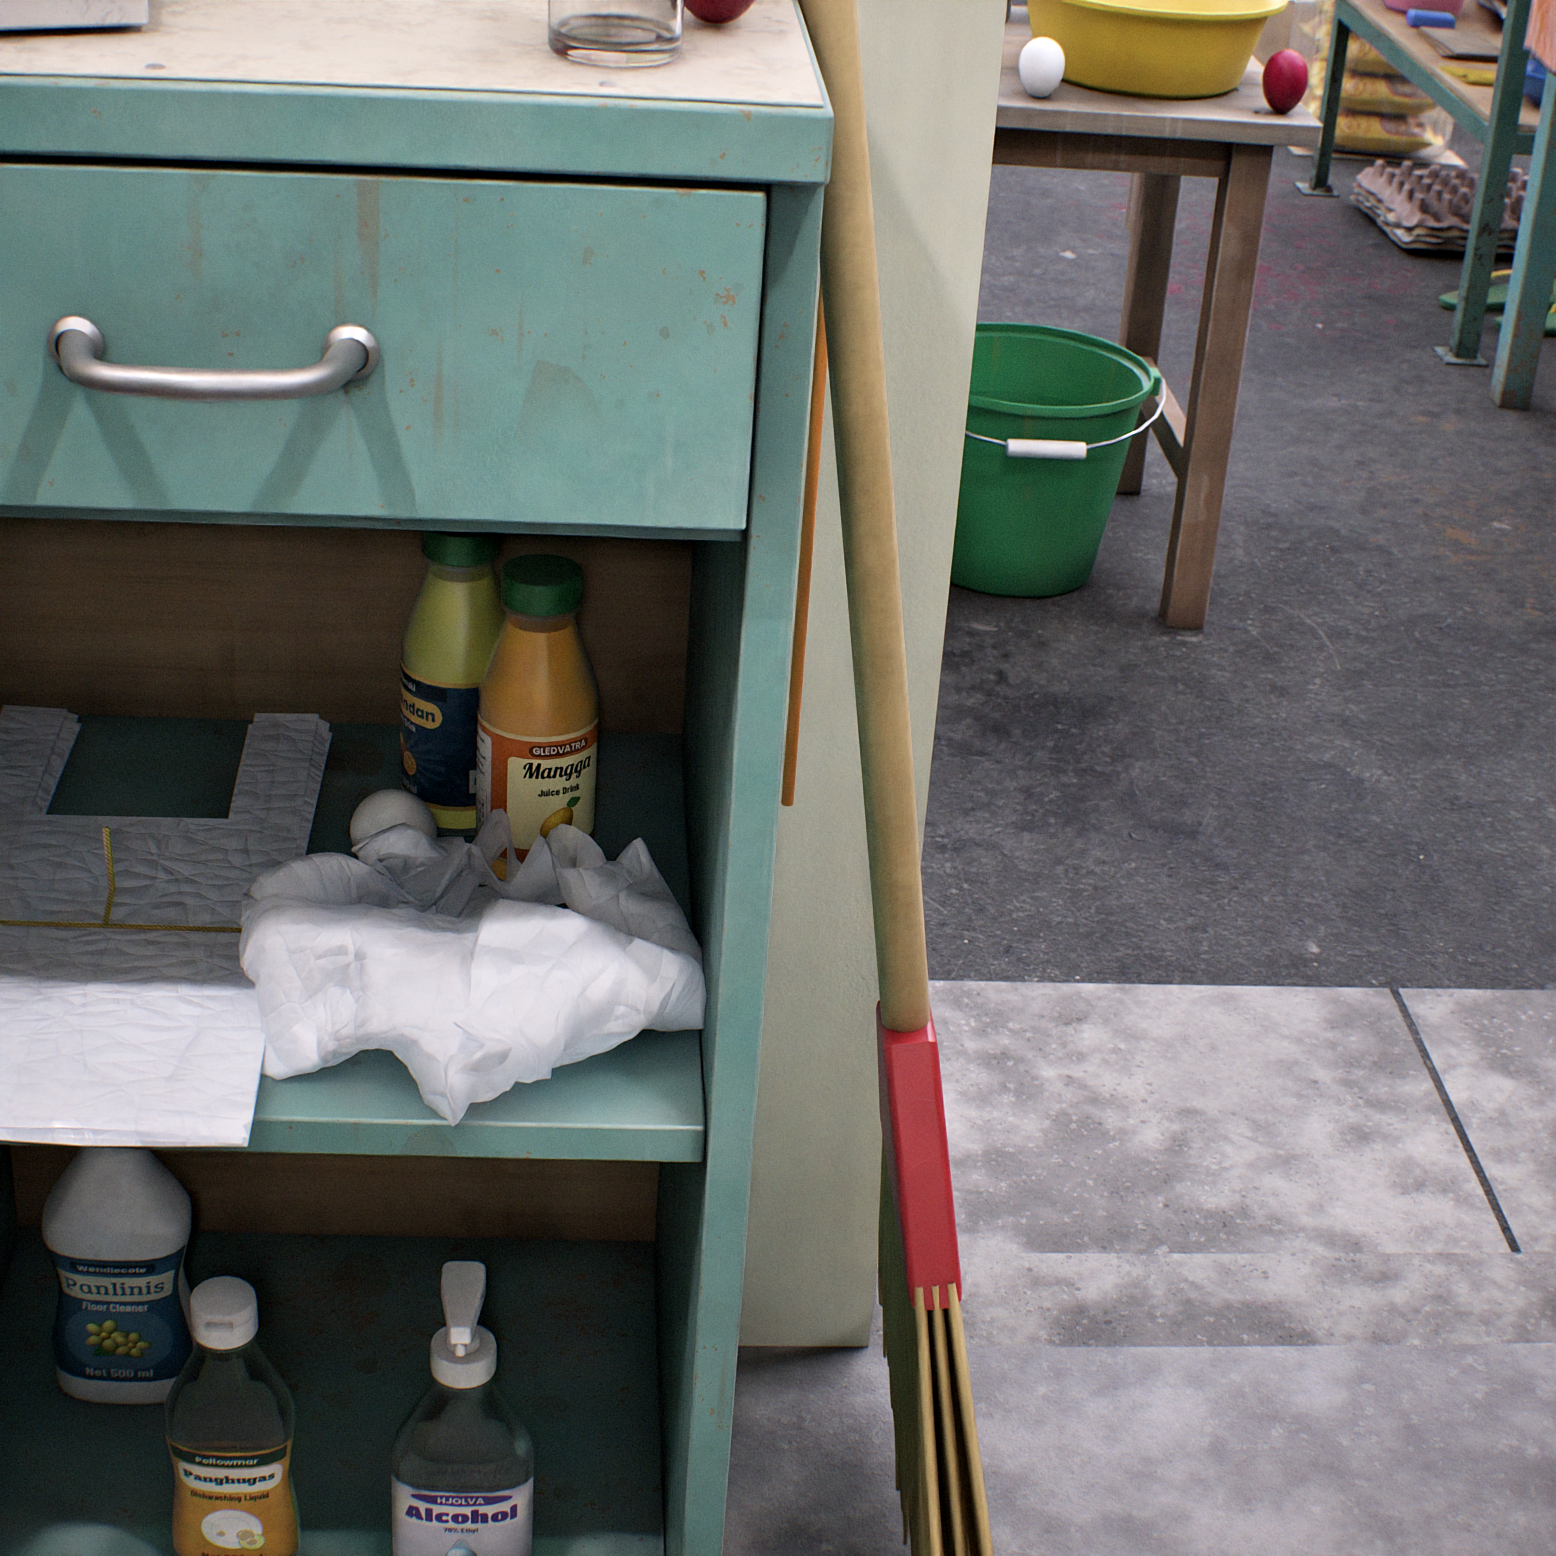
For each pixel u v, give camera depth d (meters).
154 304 0.946
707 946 1.204
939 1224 1.326
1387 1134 1.986
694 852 1.339
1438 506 3.149
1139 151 2.550
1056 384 2.915
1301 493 3.153
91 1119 1.115
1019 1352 1.739
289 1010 1.166
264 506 0.985
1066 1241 1.848
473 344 0.961
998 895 2.268
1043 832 2.372
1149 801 2.437
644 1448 1.493
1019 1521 1.597
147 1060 1.155
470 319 0.956
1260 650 2.747
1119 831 2.382
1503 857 2.386
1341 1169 1.943
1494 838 2.417
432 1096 1.154
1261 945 2.222
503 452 0.981
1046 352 2.908
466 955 1.161
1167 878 2.313
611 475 0.988
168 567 1.431
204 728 1.462
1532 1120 2.014
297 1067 1.167
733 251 0.950
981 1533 1.324
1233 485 3.160
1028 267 3.884
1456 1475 1.653
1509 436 3.389
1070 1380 1.717
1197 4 2.692
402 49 0.961
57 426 0.965
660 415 0.978
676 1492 1.335
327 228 0.937
